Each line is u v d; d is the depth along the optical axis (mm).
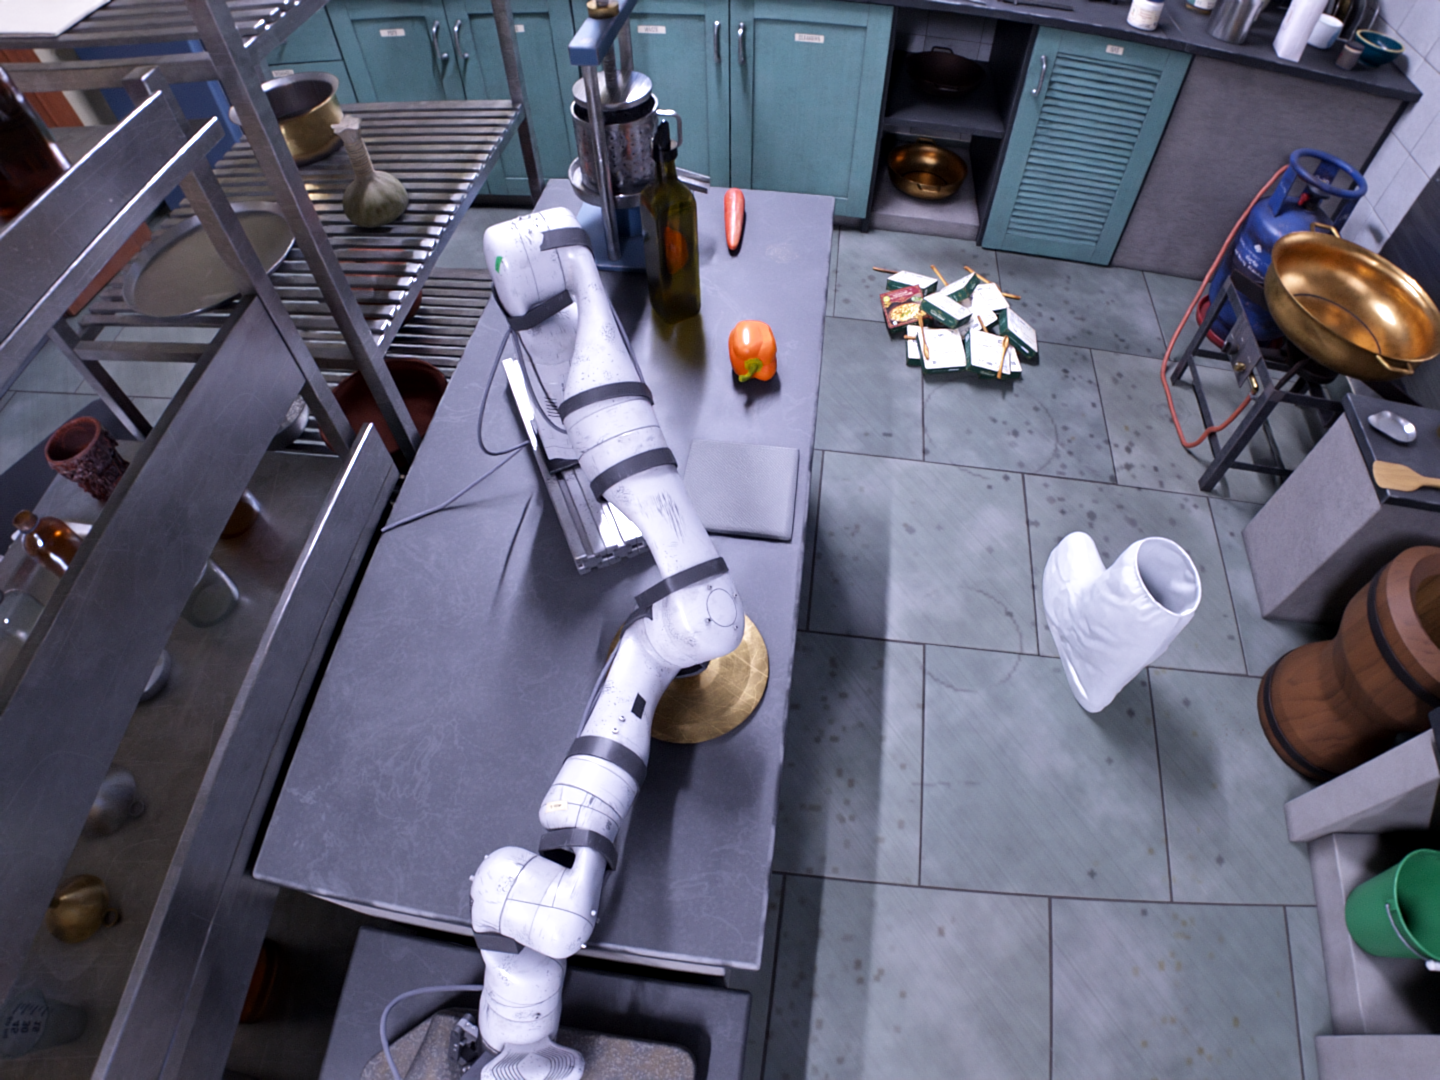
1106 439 2204
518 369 1133
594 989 992
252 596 929
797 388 1161
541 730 877
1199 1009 1404
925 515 2047
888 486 2097
